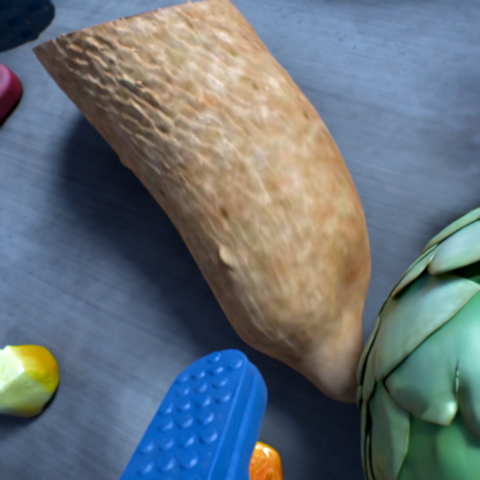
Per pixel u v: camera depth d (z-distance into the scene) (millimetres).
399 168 164
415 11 187
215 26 118
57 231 185
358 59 184
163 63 112
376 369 78
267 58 123
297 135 112
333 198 108
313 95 182
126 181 187
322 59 188
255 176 106
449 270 77
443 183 158
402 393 68
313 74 186
